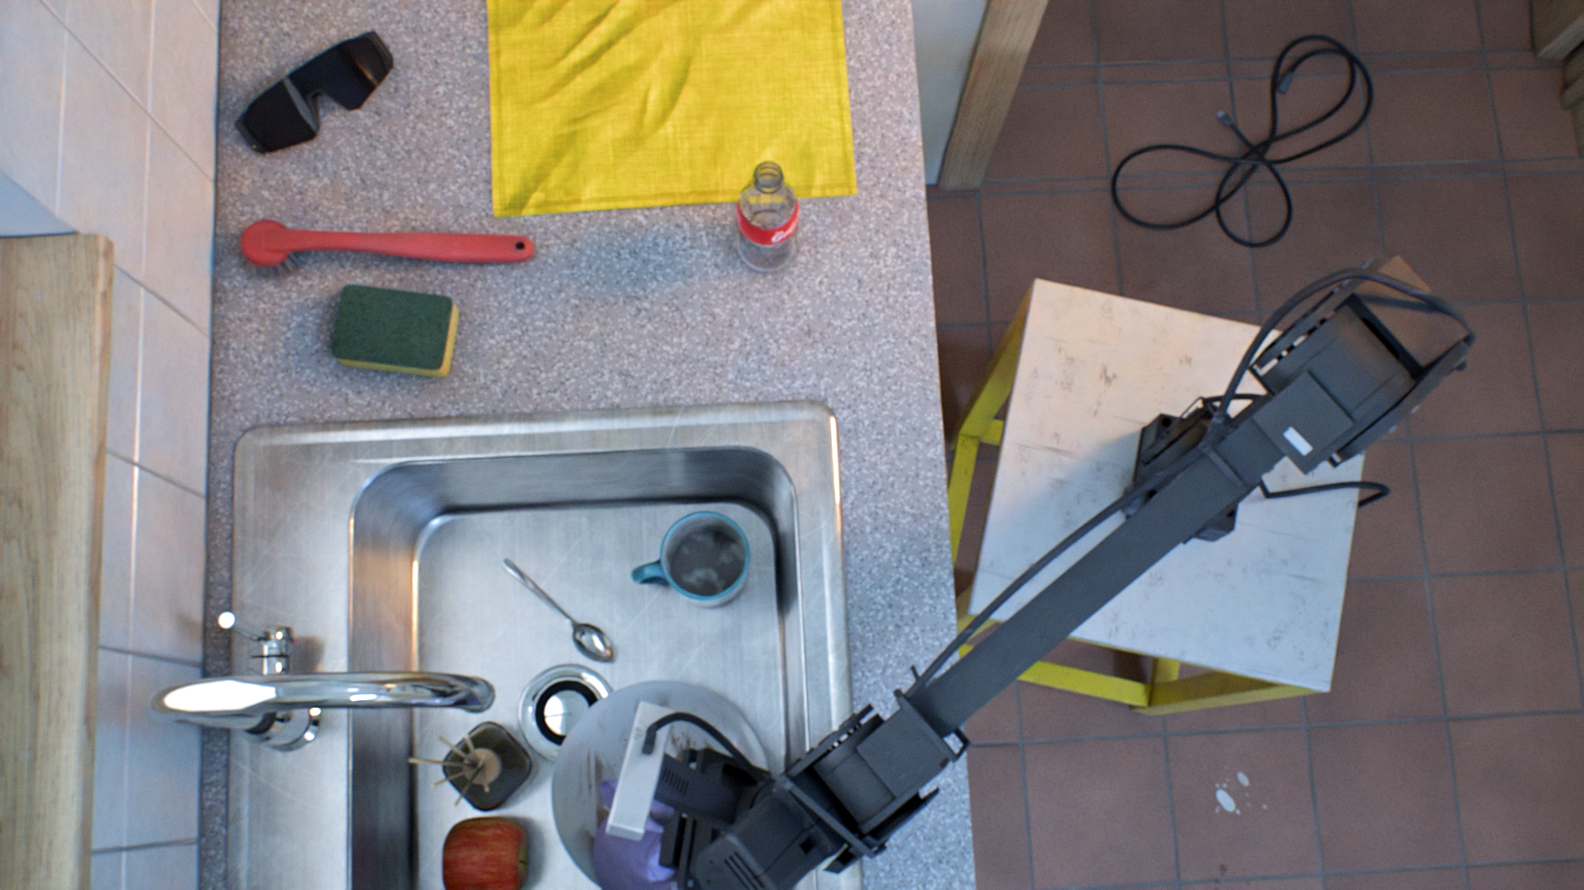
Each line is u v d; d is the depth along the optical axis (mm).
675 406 1342
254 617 1299
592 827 1427
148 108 1234
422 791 1440
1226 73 2387
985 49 1876
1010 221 2332
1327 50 2387
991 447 2261
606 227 1376
